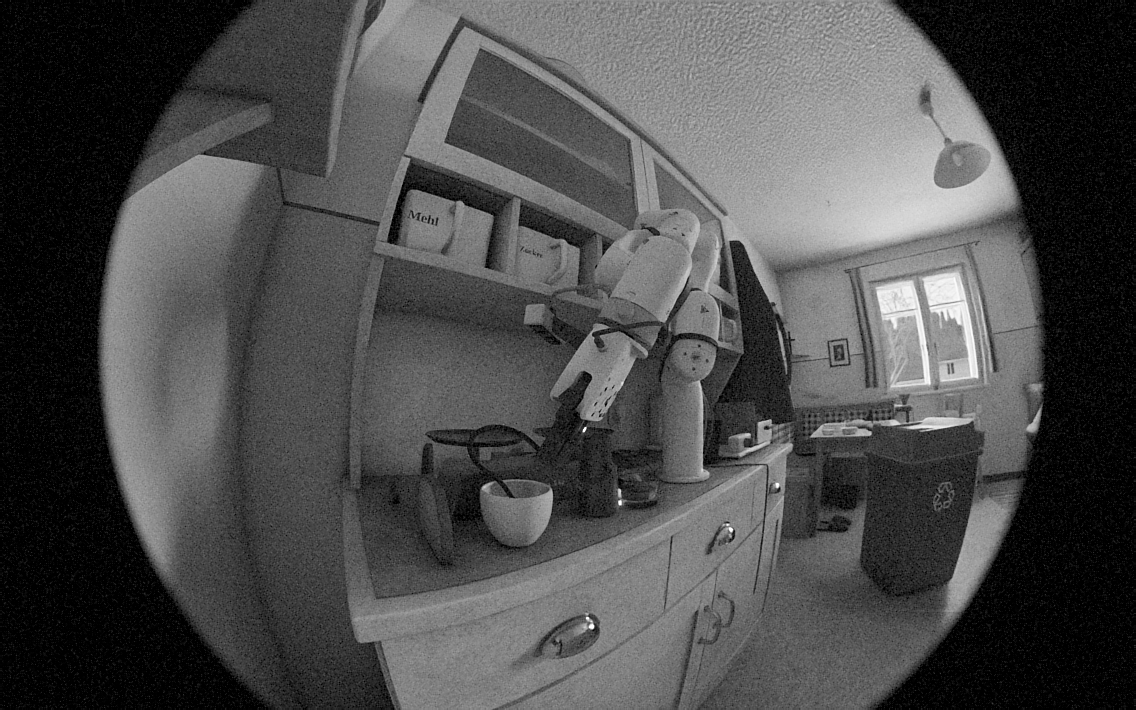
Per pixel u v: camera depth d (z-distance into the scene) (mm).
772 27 731
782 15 656
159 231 119
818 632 706
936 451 755
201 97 57
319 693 303
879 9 397
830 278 2782
